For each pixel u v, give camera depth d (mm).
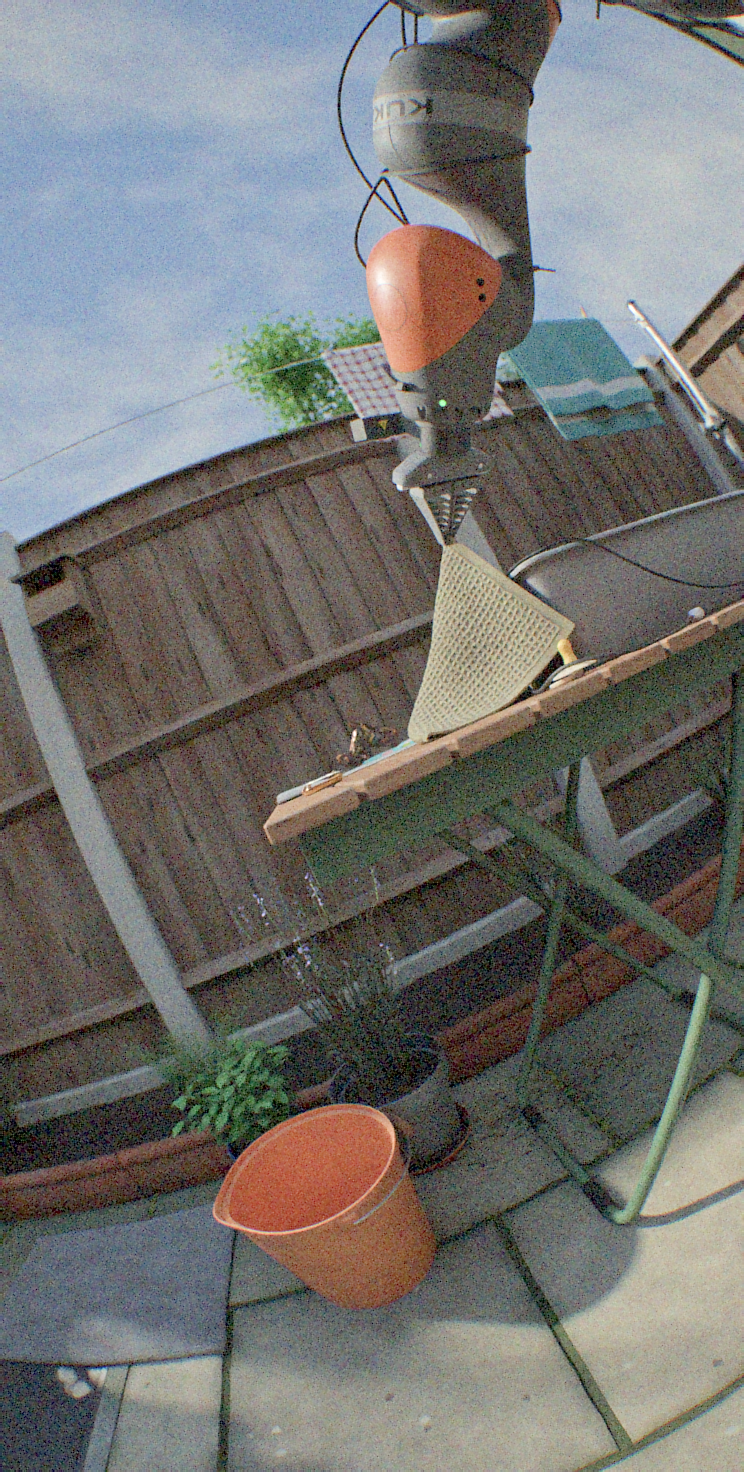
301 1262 494
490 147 223
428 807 426
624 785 1568
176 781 1436
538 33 124
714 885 1108
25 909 1372
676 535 519
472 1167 744
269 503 1512
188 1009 1349
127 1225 818
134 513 1471
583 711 445
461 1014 1149
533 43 135
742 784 498
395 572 1532
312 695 1490
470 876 1505
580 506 1617
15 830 1381
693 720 1602
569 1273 447
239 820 1448
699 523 522
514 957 1317
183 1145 948
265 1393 373
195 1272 651
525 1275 479
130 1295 603
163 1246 738
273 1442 283
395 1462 231
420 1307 482
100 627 1442
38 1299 587
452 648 581
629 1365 267
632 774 1552
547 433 1631
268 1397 365
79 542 1450
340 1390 363
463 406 432
